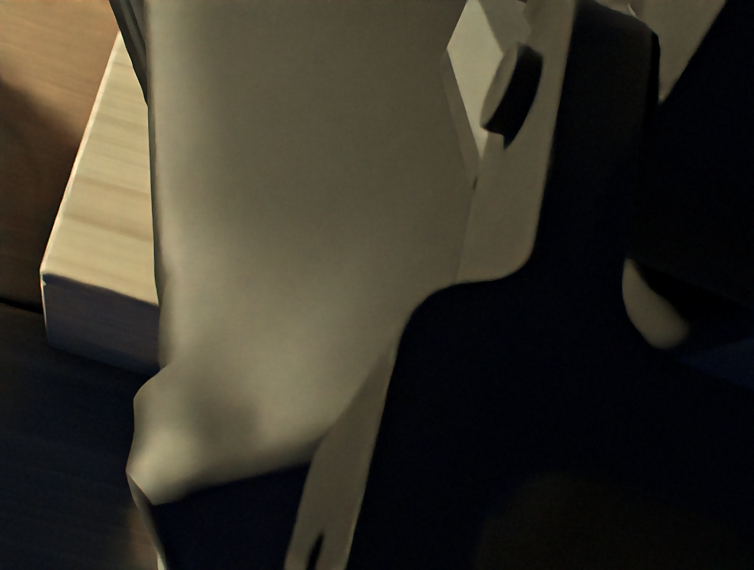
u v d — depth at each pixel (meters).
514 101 0.082
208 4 0.171
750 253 0.082
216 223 0.133
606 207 0.073
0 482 0.442
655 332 0.106
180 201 0.137
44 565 0.439
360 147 0.137
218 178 0.139
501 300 0.068
